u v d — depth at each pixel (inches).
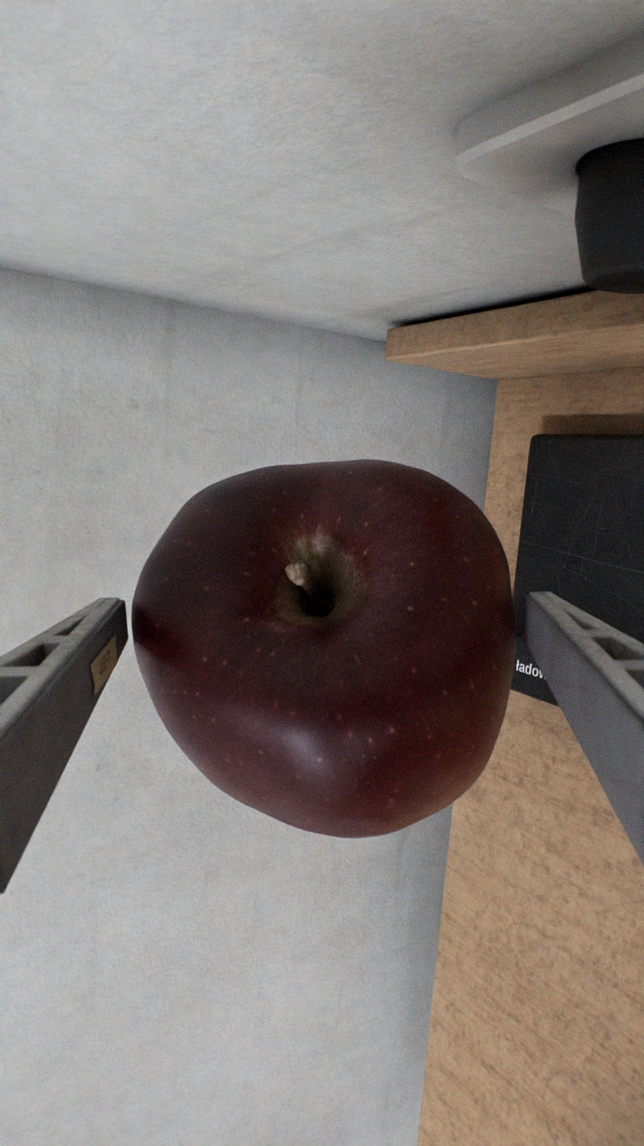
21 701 4.17
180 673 5.50
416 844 27.21
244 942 24.11
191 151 10.36
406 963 27.88
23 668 4.64
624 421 19.08
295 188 11.40
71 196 12.50
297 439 22.31
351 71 8.02
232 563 5.58
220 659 5.37
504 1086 22.62
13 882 20.09
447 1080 24.65
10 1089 20.93
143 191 12.02
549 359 18.48
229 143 10.01
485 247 13.50
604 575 18.44
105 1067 22.30
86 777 20.65
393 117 8.95
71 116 9.57
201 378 20.56
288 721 5.19
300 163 10.48
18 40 7.91
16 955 20.43
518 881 22.09
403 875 27.13
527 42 7.26
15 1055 20.85
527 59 7.55
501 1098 22.73
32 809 4.12
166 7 7.14
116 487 19.86
